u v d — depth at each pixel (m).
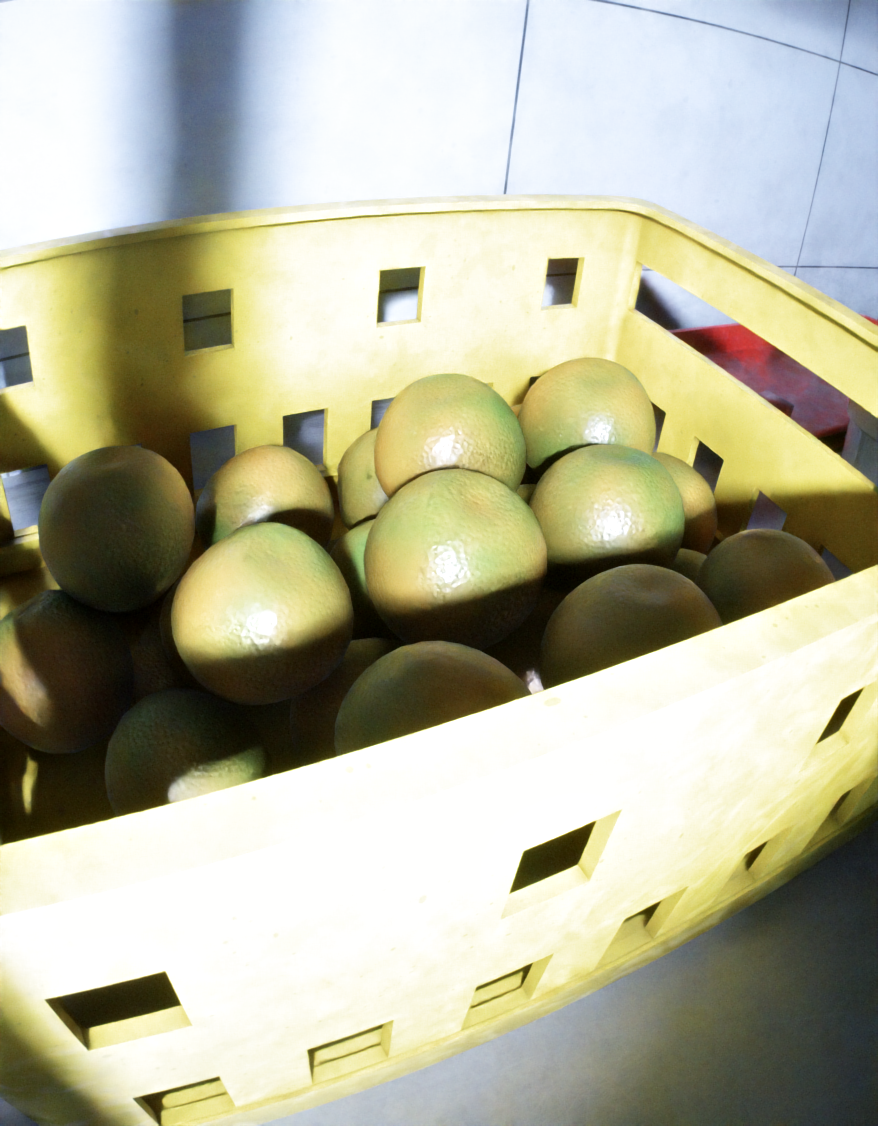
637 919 0.301
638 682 0.172
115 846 0.130
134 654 0.393
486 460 0.389
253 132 0.509
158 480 0.337
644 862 0.228
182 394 0.443
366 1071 0.246
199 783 0.294
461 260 0.471
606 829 0.203
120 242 0.370
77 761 0.361
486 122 0.584
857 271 0.906
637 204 0.485
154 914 0.136
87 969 0.138
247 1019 0.181
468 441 0.384
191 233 0.384
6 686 0.317
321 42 0.488
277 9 0.459
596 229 0.497
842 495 0.412
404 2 0.493
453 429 0.383
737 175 0.729
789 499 0.448
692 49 0.616
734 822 0.246
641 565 0.317
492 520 0.326
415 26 0.509
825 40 0.667
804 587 0.320
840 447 0.644
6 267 0.353
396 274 0.633
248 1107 0.229
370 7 0.486
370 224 0.432
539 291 0.508
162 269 0.395
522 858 0.286
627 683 0.171
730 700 0.186
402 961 0.195
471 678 0.263
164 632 0.369
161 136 0.480
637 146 0.659
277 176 0.538
